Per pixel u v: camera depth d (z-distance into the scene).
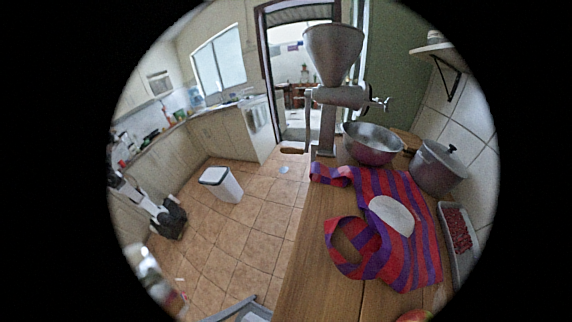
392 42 0.201
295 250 0.166
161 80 0.584
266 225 0.925
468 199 0.121
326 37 0.104
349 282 0.119
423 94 0.302
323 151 0.348
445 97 0.187
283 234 0.868
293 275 0.135
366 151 0.238
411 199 0.209
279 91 1.640
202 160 1.611
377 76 0.348
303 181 1.286
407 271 0.084
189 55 0.706
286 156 1.635
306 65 2.704
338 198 0.239
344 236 0.179
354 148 0.262
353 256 0.150
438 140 0.272
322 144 0.337
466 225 0.100
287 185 1.253
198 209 0.997
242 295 0.471
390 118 0.475
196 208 1.004
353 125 0.345
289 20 0.993
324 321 0.075
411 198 0.211
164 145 0.844
